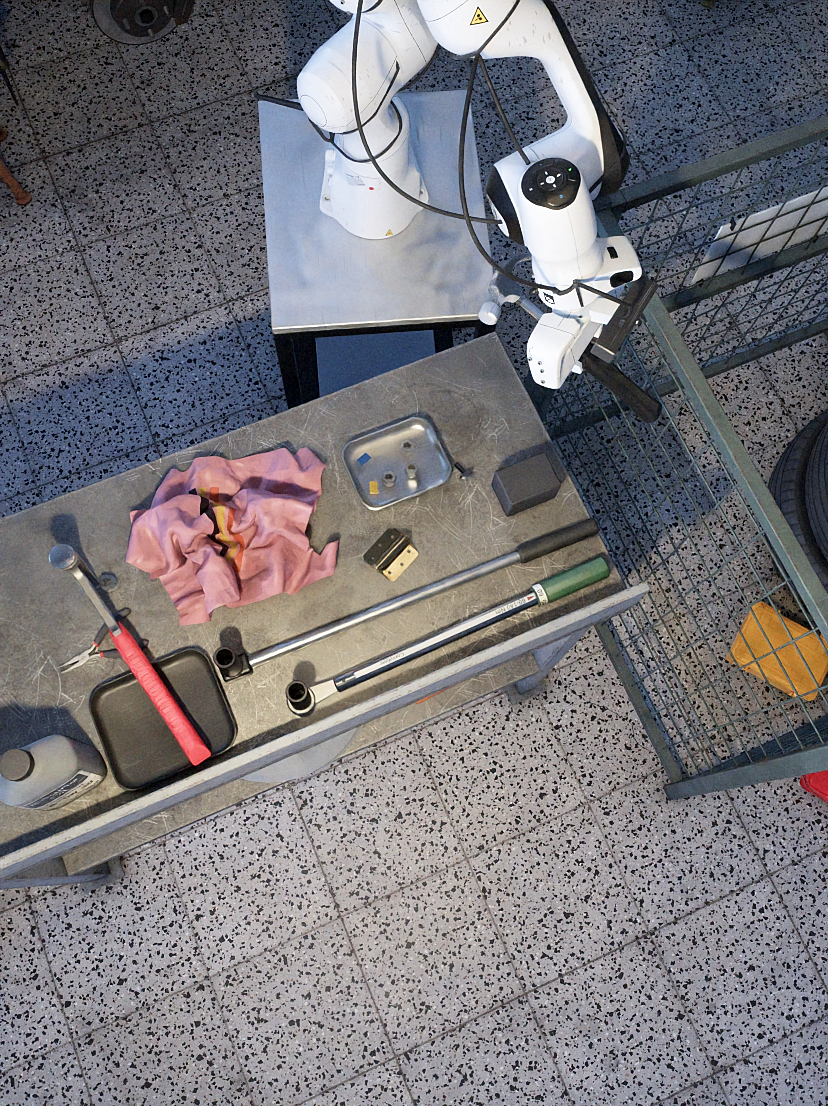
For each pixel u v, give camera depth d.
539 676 2.118
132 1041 2.091
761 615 2.316
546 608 1.506
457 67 2.848
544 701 2.328
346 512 1.539
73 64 2.806
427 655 1.479
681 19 2.926
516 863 2.221
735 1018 2.144
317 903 2.182
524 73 2.850
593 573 1.490
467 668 1.386
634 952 2.175
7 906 2.159
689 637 2.385
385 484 1.540
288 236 1.710
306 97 1.370
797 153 2.802
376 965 2.150
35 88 2.778
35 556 1.502
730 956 2.180
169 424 2.499
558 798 2.265
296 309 1.669
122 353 2.551
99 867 2.108
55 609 1.480
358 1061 2.094
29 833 1.387
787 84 2.871
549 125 2.801
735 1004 2.152
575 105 1.206
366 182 1.596
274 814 2.234
